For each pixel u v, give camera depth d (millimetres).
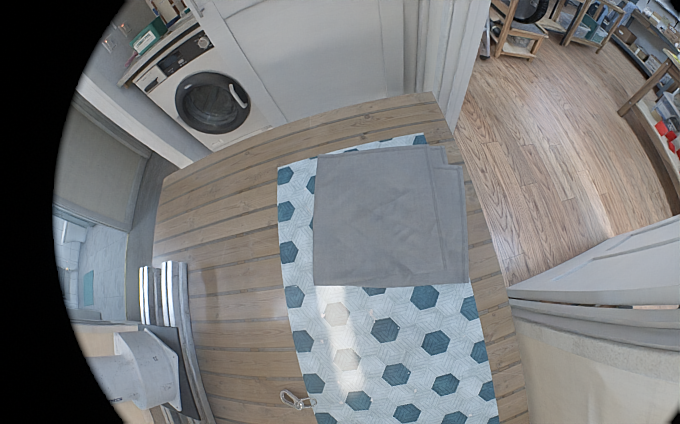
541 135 1206
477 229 305
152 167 1284
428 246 294
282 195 330
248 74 655
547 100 1321
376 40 709
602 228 991
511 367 237
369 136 361
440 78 738
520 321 545
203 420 174
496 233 1013
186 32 462
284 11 483
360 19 603
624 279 329
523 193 1077
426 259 289
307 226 312
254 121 1063
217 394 218
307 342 258
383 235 301
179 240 310
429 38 707
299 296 279
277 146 364
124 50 320
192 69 593
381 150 346
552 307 492
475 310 268
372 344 258
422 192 319
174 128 802
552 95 1345
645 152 1186
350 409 225
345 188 325
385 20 622
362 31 655
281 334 261
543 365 439
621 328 228
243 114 937
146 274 246
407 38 747
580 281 503
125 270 954
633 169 1125
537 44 1287
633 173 1113
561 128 1231
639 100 1049
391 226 304
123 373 95
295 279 287
